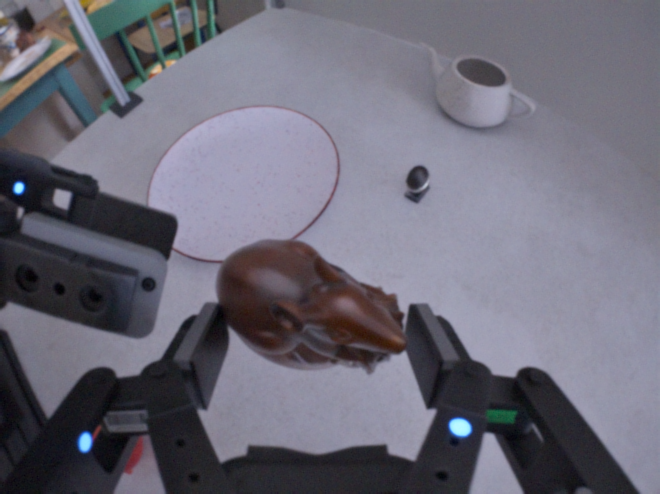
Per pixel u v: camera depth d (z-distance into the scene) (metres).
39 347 0.328
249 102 0.524
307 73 0.558
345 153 0.458
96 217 0.113
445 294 0.356
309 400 0.308
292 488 0.053
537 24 0.413
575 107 0.473
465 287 0.359
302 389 0.313
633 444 0.251
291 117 0.471
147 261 0.068
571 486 0.050
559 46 0.415
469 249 0.381
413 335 0.119
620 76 0.373
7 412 0.243
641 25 0.292
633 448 0.248
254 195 0.417
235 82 0.557
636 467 0.236
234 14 1.630
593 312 0.333
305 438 0.290
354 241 0.391
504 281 0.360
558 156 0.453
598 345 0.314
